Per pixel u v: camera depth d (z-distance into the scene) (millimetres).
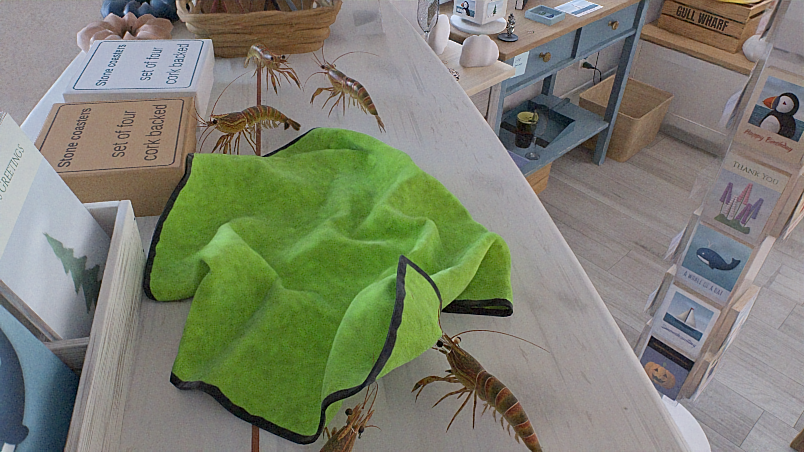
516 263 498
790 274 2369
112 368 364
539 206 558
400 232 497
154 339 426
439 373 413
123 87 600
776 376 1996
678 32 2958
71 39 1410
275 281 451
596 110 2874
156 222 522
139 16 802
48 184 396
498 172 596
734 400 1920
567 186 2761
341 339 376
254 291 444
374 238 498
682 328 1424
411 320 364
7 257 334
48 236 377
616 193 2734
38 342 334
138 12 803
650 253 2434
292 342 420
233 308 432
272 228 515
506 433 380
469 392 402
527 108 2823
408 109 683
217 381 381
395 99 700
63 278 377
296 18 732
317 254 476
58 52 1404
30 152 389
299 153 604
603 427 386
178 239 497
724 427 1845
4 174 356
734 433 1830
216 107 672
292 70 700
